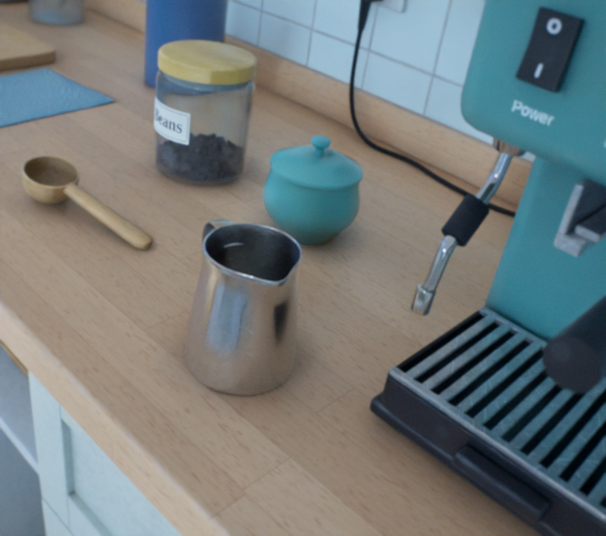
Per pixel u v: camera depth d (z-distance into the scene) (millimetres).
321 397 468
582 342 248
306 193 593
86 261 565
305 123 902
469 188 800
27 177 606
